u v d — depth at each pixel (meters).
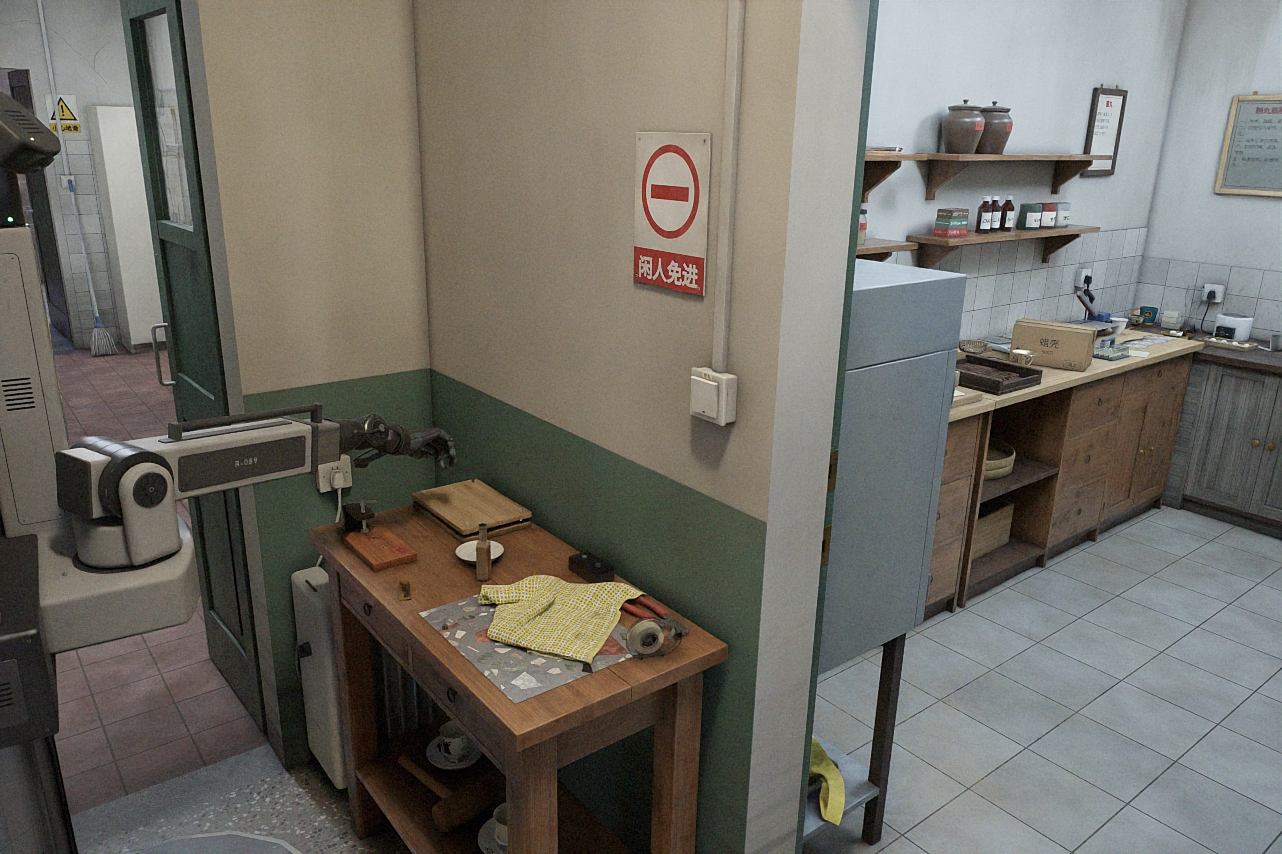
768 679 1.684
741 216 1.492
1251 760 2.703
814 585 1.699
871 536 1.970
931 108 3.600
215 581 2.876
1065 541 3.971
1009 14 3.757
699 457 1.682
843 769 2.358
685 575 1.774
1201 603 3.624
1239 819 2.465
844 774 2.340
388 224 2.368
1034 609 3.553
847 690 3.009
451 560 1.990
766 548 1.584
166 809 2.425
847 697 2.971
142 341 7.199
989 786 2.574
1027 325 3.763
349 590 2.062
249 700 2.789
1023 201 4.169
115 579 1.412
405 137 2.338
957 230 3.681
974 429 3.273
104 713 2.814
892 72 3.408
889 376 1.865
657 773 1.773
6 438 1.482
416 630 1.709
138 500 1.407
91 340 7.087
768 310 1.481
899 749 2.723
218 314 2.302
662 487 1.784
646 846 2.061
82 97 6.941
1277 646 3.323
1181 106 4.753
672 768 1.728
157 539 1.448
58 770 1.680
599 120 1.747
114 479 1.395
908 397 1.925
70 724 2.759
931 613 3.471
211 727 2.759
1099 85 4.321
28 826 1.330
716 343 1.572
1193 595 3.687
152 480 1.422
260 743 2.692
